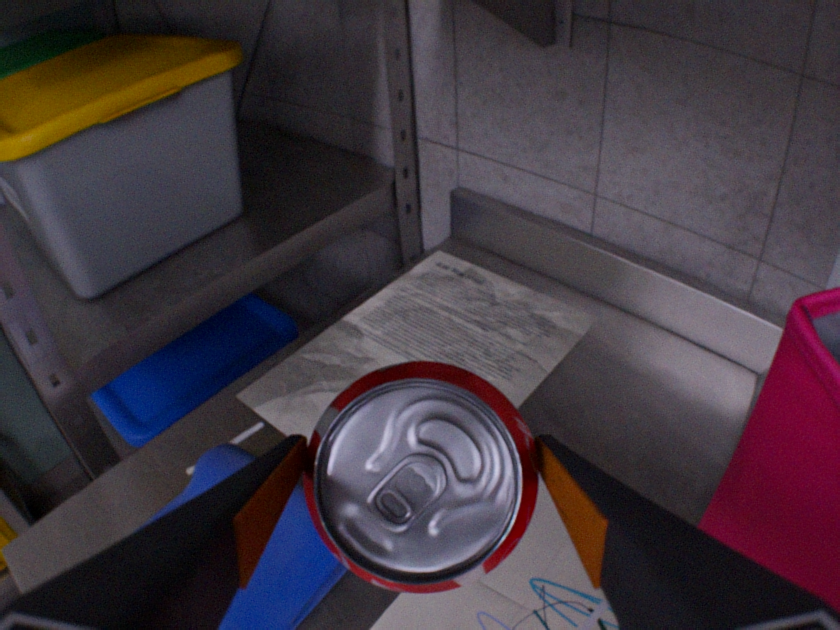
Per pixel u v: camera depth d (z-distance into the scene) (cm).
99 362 51.8
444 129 68.8
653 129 51.1
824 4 34.3
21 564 40.5
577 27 50.5
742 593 6.5
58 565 40.7
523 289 65.2
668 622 6.9
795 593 6.3
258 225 66.9
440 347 58.8
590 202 60.5
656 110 49.9
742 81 42.6
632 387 53.3
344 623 38.0
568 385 54.0
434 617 38.1
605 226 60.8
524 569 40.5
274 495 12.7
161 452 50.0
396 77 65.2
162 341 56.7
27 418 138.2
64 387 49.0
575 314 61.6
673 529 9.1
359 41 69.9
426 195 76.9
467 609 38.4
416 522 14.2
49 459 147.8
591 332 59.4
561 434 49.8
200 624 7.9
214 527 9.4
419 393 14.8
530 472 15.0
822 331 19.1
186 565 7.9
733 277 53.0
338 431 14.8
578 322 60.6
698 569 7.5
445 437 14.6
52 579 6.8
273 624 37.0
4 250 40.0
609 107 53.1
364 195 70.8
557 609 37.8
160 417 69.4
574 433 49.8
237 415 53.1
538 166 62.6
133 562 7.7
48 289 60.1
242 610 37.5
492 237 69.5
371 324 61.9
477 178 69.4
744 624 5.8
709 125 47.0
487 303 63.6
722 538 23.4
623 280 59.8
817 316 18.5
